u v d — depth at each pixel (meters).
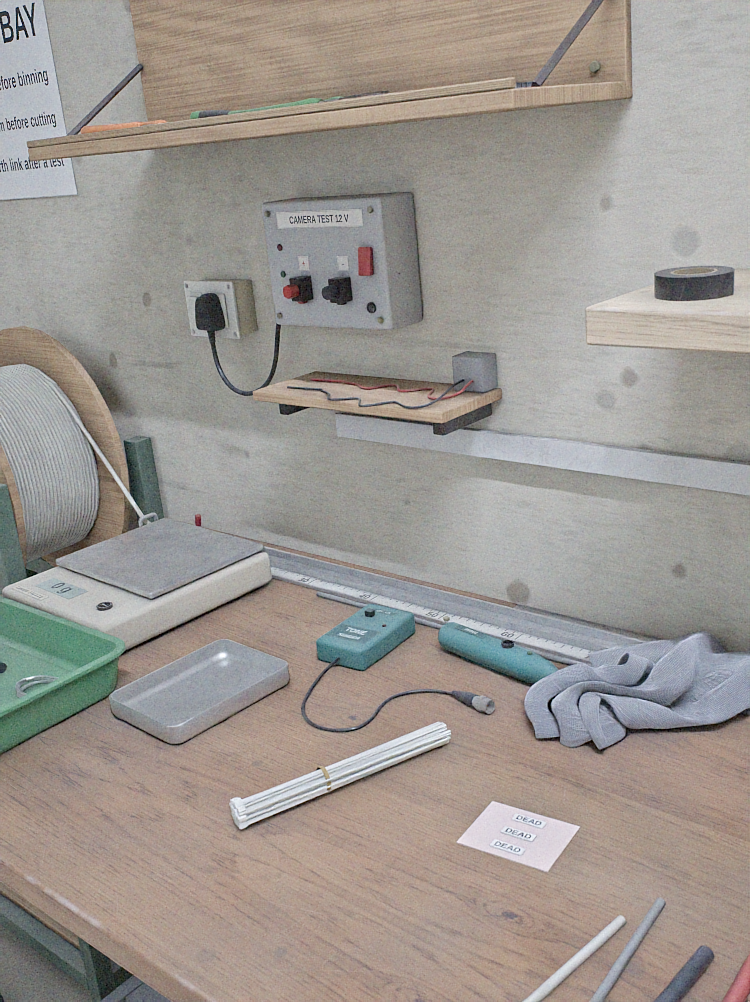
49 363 1.621
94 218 1.541
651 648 1.050
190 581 1.234
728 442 1.007
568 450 1.107
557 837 0.809
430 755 0.934
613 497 1.109
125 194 1.478
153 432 1.606
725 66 0.905
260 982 0.700
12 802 0.927
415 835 0.830
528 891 0.758
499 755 0.923
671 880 0.754
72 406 1.606
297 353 1.351
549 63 0.867
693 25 0.912
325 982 0.695
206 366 1.477
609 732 0.918
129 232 1.498
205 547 1.315
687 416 1.026
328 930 0.740
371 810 0.866
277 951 0.726
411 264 1.168
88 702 1.068
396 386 1.206
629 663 0.936
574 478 1.133
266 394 1.247
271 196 1.297
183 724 0.984
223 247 1.381
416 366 1.229
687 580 1.081
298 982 0.697
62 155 1.222
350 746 0.960
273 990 0.693
